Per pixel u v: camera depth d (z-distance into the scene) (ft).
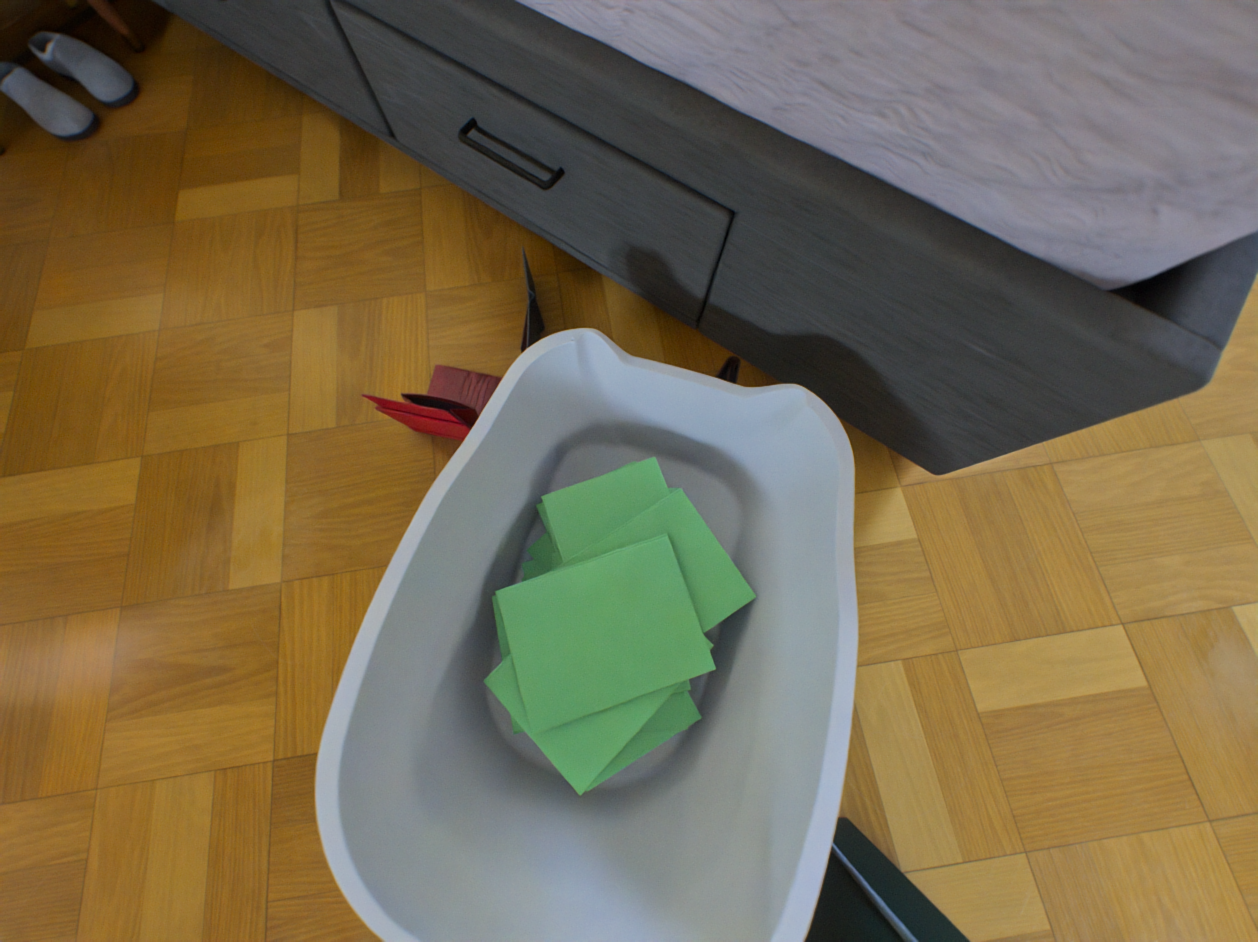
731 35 1.124
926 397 1.543
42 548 2.082
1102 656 1.852
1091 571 1.943
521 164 1.868
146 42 2.992
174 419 2.243
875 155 1.161
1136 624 1.881
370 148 2.693
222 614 1.982
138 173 2.684
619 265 2.024
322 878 1.710
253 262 2.489
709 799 1.434
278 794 1.789
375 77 2.003
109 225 2.583
